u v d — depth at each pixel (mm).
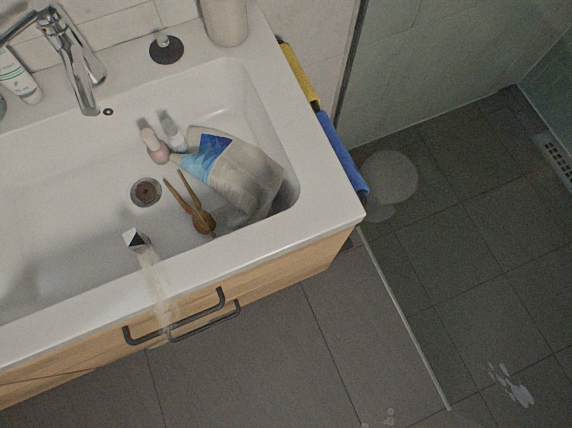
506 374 792
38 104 618
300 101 612
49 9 493
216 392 1248
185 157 675
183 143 681
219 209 668
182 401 1241
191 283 520
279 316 1323
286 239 538
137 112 667
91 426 1221
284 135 593
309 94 702
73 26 539
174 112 700
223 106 735
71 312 510
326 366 1269
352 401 1233
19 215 674
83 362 753
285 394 1243
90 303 514
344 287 1352
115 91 624
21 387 722
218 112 738
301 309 1330
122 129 685
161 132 725
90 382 1263
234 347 1293
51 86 629
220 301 594
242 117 735
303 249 608
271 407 1231
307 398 1238
